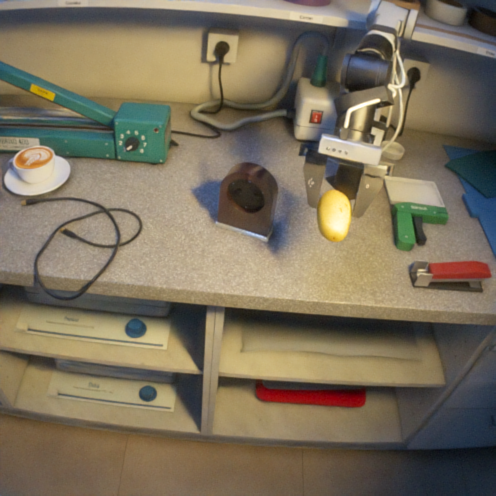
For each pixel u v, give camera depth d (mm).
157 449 1538
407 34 845
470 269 897
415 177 1202
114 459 1492
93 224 962
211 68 1298
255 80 1320
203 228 985
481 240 1049
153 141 1074
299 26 1204
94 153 1105
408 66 1214
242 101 1368
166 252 926
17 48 1245
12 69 988
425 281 908
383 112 1371
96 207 1000
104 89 1346
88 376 1519
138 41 1243
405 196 1131
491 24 1027
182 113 1313
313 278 915
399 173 1206
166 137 1085
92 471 1451
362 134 713
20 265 864
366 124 710
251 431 1448
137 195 1041
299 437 1447
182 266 905
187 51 1263
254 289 881
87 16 1188
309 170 749
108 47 1254
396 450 1605
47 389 1468
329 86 1235
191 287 870
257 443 1575
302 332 1299
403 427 1471
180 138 1219
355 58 695
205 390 1237
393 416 1522
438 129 1398
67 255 895
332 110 1182
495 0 1096
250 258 937
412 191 1150
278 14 942
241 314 1331
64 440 1514
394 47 798
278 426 1469
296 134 1240
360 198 745
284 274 915
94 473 1447
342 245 989
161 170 1113
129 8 1176
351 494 1479
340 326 1329
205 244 952
